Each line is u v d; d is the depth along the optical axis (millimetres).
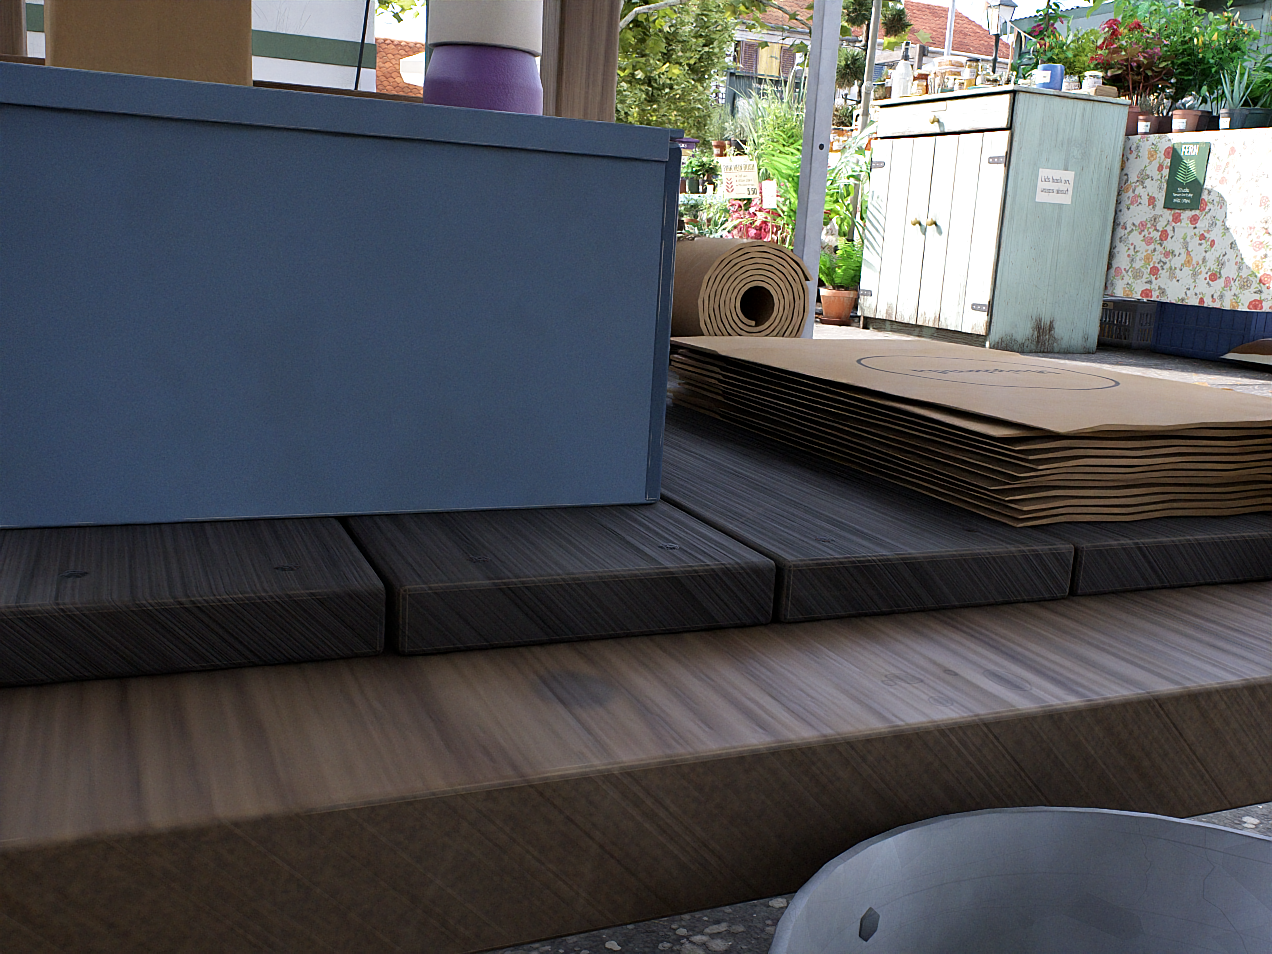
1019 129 3884
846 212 5351
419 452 375
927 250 4274
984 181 3987
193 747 253
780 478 473
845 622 363
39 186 319
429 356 370
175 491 349
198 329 342
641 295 394
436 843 244
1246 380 3578
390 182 355
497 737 267
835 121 6240
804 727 283
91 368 333
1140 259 4061
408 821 241
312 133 343
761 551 366
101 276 329
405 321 365
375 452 370
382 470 372
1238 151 3716
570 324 386
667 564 340
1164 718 324
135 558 315
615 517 391
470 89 696
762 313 860
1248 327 4072
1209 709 330
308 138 343
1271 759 345
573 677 305
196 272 339
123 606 283
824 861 286
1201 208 3848
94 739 254
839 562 360
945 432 452
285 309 350
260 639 297
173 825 223
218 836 226
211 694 281
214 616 291
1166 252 3980
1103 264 4140
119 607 282
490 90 697
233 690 284
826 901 256
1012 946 295
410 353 368
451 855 246
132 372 337
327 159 346
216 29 593
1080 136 3987
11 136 314
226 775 242
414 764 252
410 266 362
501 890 253
